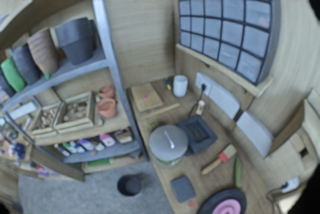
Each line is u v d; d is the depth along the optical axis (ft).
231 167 1.079
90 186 2.925
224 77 1.620
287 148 0.251
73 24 0.911
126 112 1.838
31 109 2.201
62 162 2.303
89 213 1.840
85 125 1.923
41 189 1.916
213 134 1.464
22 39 1.201
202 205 0.720
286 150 0.256
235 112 1.398
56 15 1.422
